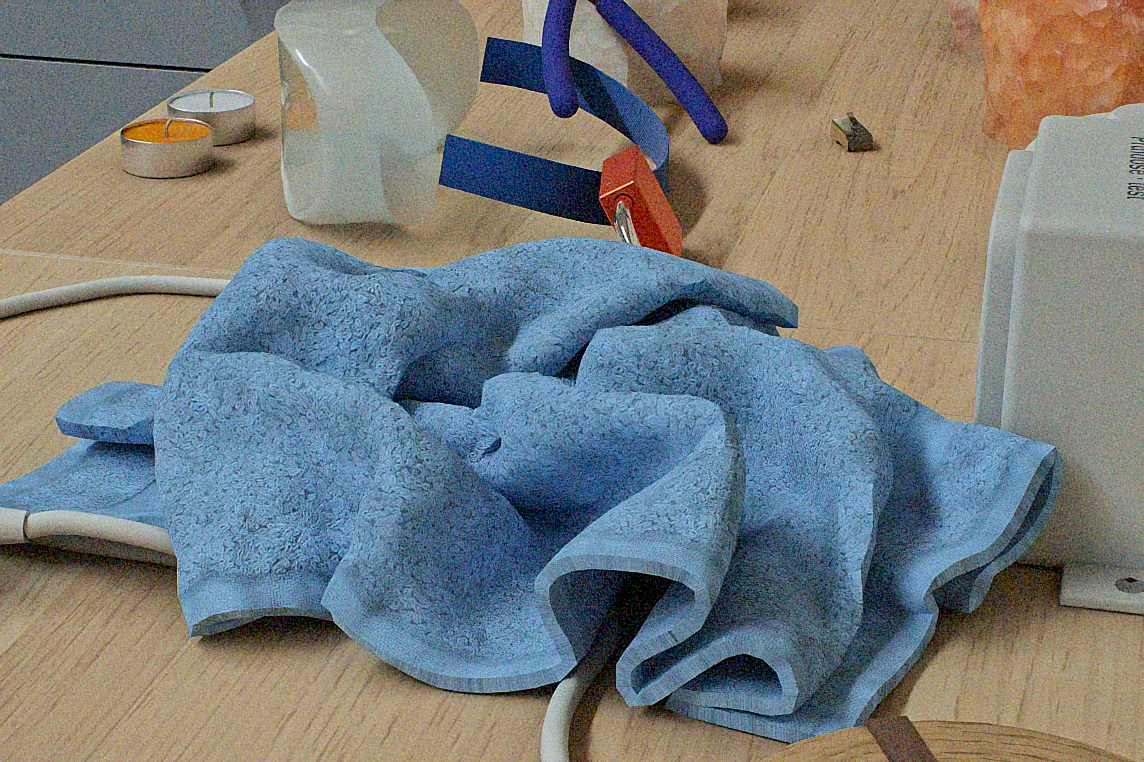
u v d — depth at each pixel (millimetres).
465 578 603
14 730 555
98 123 2310
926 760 498
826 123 1059
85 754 545
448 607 593
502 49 1014
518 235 905
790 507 622
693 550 548
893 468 643
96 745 549
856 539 595
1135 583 619
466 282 695
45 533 617
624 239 813
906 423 647
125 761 542
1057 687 579
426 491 595
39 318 814
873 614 603
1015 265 611
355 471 612
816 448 620
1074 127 686
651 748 550
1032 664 590
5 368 770
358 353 649
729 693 554
